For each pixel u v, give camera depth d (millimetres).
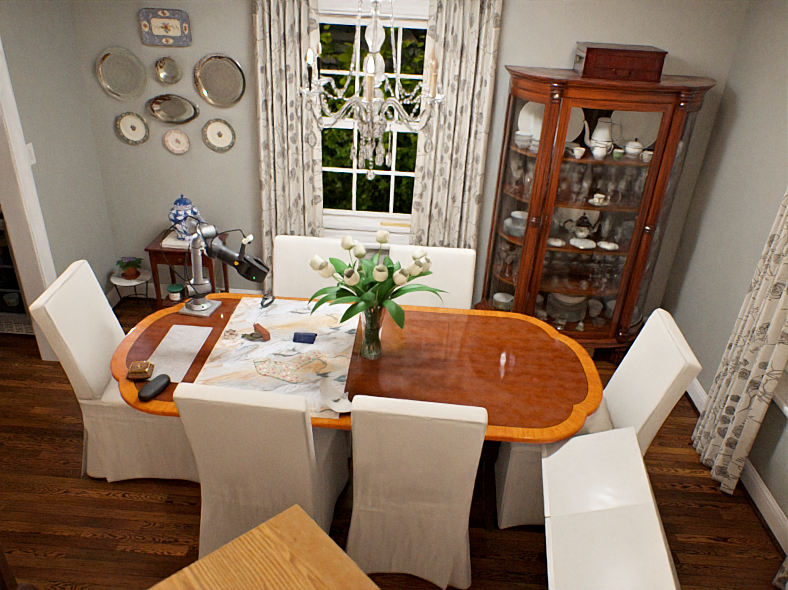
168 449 2971
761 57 3376
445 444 2188
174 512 2916
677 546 2883
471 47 3635
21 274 3647
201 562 1534
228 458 2346
